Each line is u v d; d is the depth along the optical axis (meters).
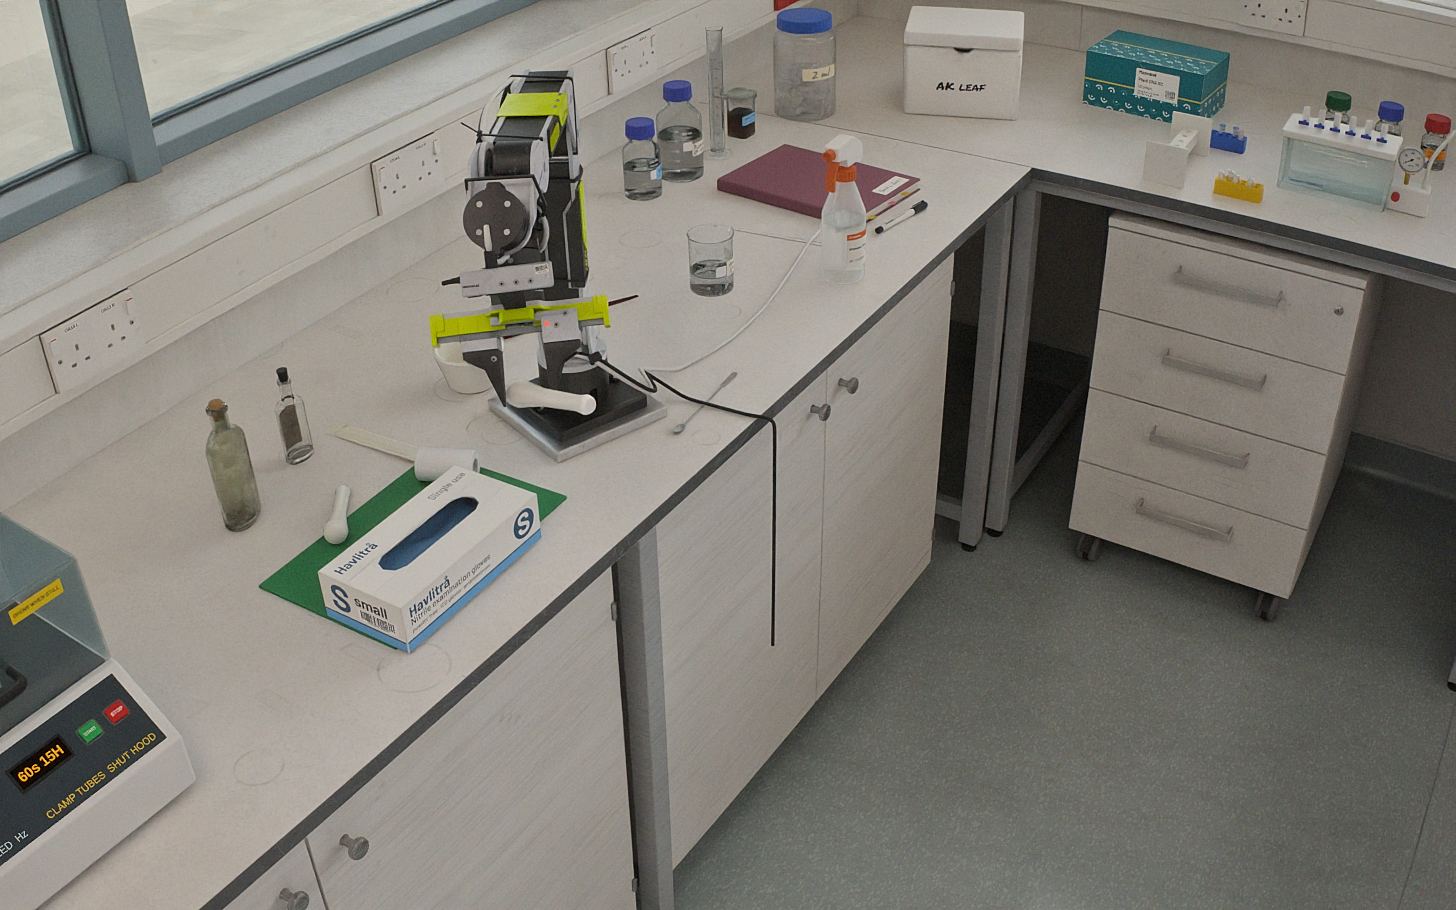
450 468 1.778
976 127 2.738
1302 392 2.446
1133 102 2.747
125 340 1.849
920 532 2.751
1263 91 2.856
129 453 1.939
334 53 2.453
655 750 2.002
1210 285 2.433
